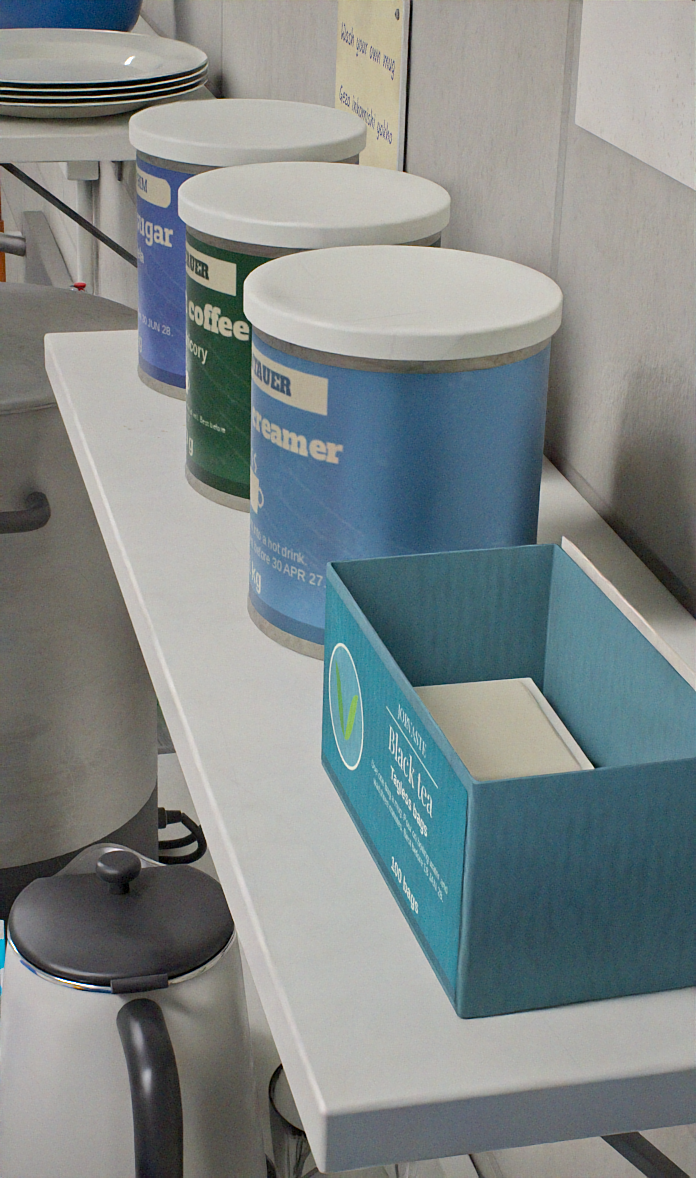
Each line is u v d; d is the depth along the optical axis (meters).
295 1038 0.528
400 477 0.691
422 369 0.677
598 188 0.843
